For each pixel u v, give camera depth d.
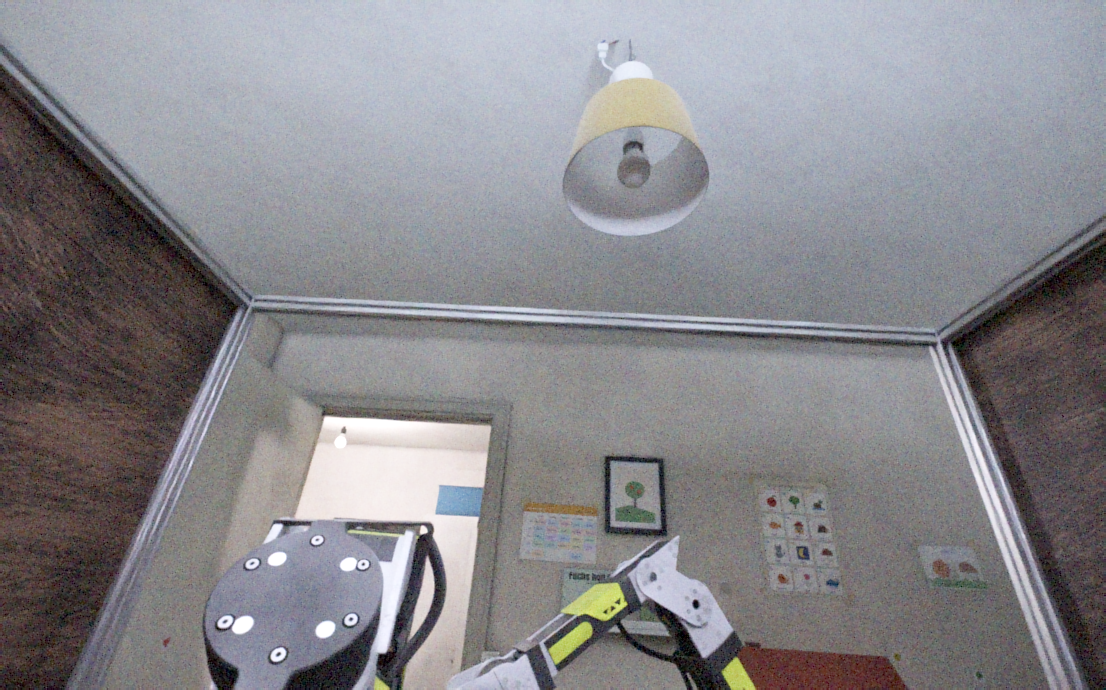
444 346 2.305
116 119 1.326
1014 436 0.794
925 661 1.660
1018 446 0.786
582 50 1.086
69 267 0.642
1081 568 0.683
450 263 1.814
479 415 2.132
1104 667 0.648
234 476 1.622
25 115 0.582
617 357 2.255
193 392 0.868
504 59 1.115
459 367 2.249
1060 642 0.695
